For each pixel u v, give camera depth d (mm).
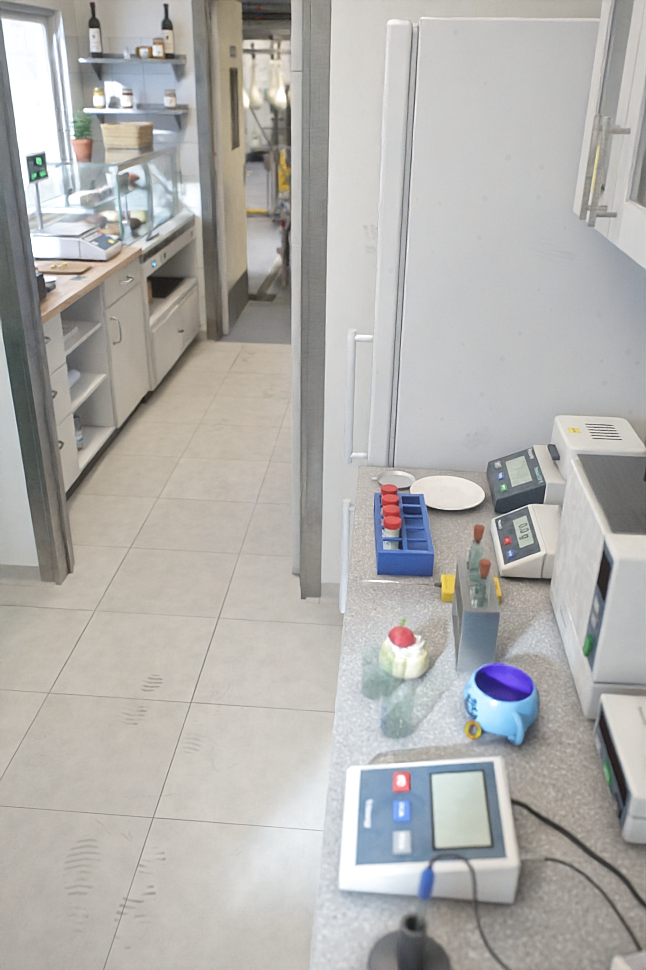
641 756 1063
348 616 1474
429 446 2030
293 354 2872
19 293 2695
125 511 3718
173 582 3211
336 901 969
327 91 2355
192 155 5495
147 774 2337
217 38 5324
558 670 1348
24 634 2905
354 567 1620
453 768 1074
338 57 2318
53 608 3046
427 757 1174
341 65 2327
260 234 9988
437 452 2035
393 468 2025
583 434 1799
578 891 985
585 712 1233
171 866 2069
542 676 1335
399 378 1962
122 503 3786
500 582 1579
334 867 1010
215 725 2515
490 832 975
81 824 2180
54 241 4086
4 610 3031
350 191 2471
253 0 13605
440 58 1662
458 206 1782
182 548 3439
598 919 952
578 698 1289
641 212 1263
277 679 2708
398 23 1643
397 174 1764
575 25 1618
